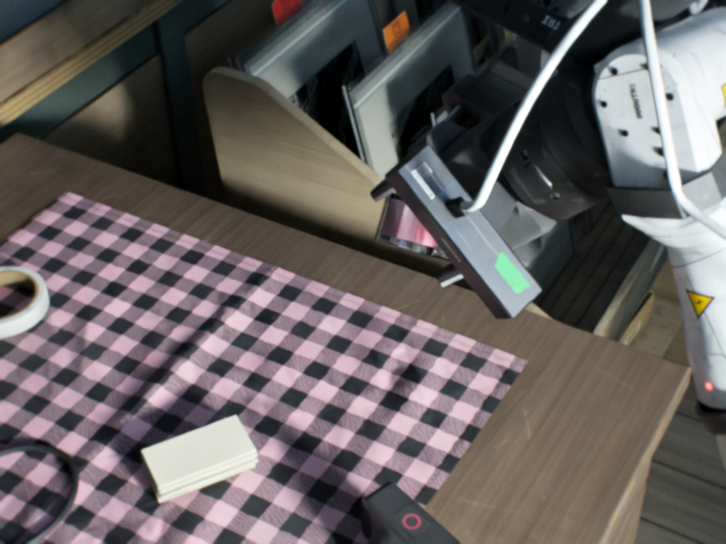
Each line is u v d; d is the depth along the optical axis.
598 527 1.048
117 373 1.205
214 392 1.182
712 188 0.677
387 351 1.222
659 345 2.256
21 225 1.399
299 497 1.079
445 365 1.205
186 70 1.988
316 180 1.525
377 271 1.322
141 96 1.914
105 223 1.397
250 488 1.088
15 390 1.190
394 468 1.102
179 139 2.033
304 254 1.348
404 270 1.323
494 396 1.170
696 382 0.762
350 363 1.210
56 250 1.360
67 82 1.758
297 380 1.193
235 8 2.073
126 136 1.912
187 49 1.985
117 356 1.224
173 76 1.961
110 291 1.303
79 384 1.194
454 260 0.776
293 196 1.565
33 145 1.527
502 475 1.095
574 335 1.237
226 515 1.065
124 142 1.913
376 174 1.485
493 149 0.806
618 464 1.103
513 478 1.092
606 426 1.139
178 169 2.069
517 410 1.157
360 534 1.046
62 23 1.663
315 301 1.284
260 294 1.293
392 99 1.574
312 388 1.184
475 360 1.210
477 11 0.896
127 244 1.366
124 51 1.852
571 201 0.775
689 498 2.200
